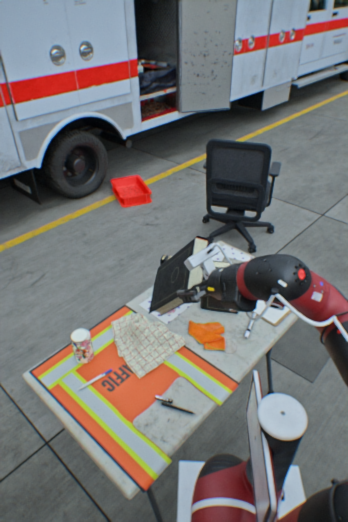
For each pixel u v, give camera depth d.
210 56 4.163
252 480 0.739
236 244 3.322
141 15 4.206
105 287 2.884
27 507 1.687
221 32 4.049
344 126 5.868
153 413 1.245
